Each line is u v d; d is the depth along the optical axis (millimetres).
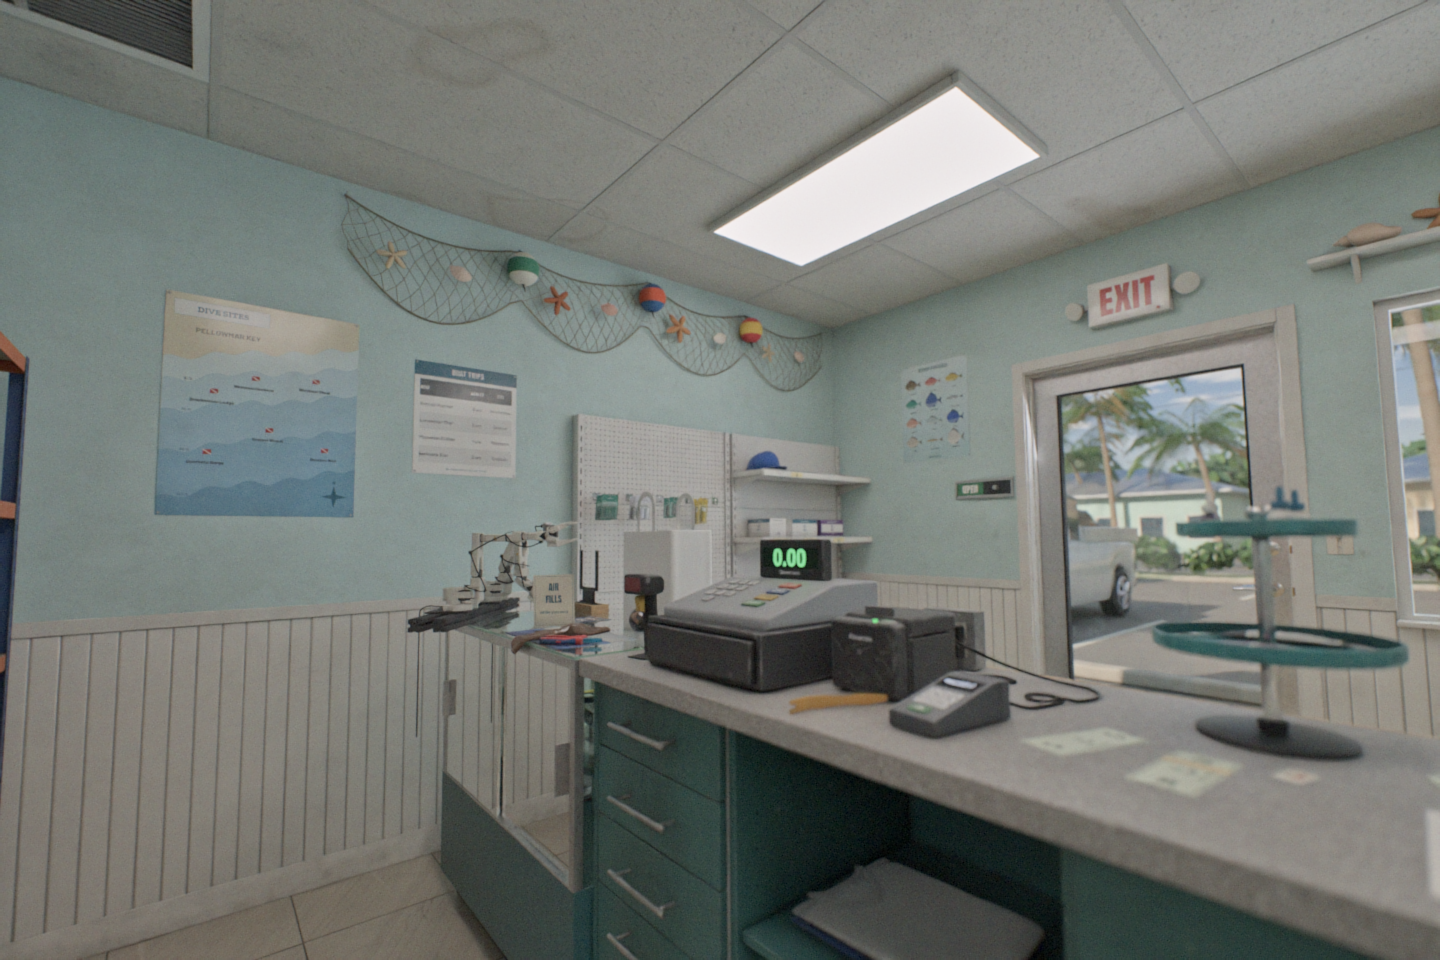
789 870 1186
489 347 2743
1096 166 2373
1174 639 852
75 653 1893
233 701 2121
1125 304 2820
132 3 1613
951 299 3538
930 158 2259
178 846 2013
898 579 3731
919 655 1078
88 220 1964
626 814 1350
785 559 1425
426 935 1961
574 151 2255
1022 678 1213
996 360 3324
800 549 1391
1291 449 2401
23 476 1846
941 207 2661
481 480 2688
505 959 1846
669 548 1756
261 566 2191
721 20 1687
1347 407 2295
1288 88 1963
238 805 2115
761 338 3748
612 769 1401
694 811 1170
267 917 2062
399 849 2408
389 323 2495
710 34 1734
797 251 2990
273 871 2161
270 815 2167
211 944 1925
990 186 2504
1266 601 852
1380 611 2213
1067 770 740
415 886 2239
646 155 2278
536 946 1575
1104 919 644
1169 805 642
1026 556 3155
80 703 1893
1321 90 1973
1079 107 2043
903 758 787
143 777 1971
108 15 1658
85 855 1881
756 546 3350
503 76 1885
